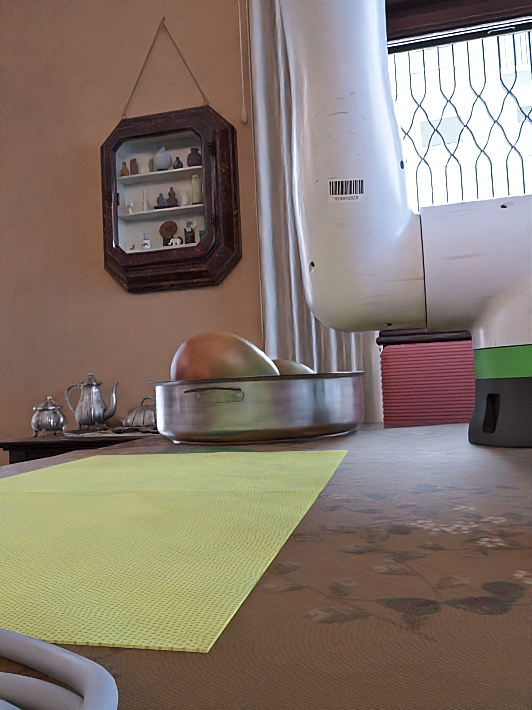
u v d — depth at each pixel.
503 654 0.146
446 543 0.245
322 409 0.693
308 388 0.686
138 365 2.132
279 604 0.186
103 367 2.165
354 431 0.796
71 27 2.251
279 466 0.489
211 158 1.971
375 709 0.125
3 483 0.470
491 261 0.552
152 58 2.166
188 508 0.337
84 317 2.191
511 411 0.552
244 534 0.272
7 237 2.282
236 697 0.132
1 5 2.329
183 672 0.145
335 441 0.677
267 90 1.965
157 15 2.168
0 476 0.520
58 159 2.242
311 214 0.581
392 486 0.379
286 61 1.958
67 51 2.251
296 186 0.591
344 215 0.564
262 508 0.327
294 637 0.162
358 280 0.588
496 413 0.581
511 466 0.436
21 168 2.279
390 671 0.140
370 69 0.530
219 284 2.072
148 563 0.234
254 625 0.171
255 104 1.917
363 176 0.550
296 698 0.130
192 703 0.131
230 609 0.182
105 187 2.058
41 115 2.267
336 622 0.170
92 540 0.275
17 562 0.244
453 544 0.243
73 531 0.294
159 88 2.155
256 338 2.032
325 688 0.134
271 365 0.698
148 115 2.115
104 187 2.092
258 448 0.643
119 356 2.151
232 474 0.457
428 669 0.140
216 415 0.679
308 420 0.683
